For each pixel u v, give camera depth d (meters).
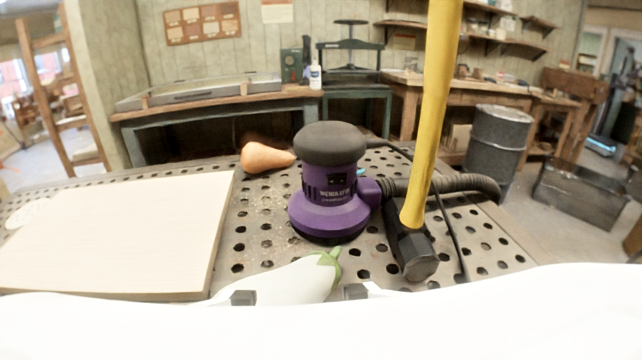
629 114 3.321
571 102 1.986
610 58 2.794
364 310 0.059
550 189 1.773
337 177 0.317
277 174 0.537
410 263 0.271
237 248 0.533
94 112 1.295
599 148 2.912
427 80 0.221
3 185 1.581
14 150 3.774
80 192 0.451
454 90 1.808
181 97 1.363
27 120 3.851
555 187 1.734
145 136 1.883
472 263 0.312
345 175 0.318
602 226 1.493
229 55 1.986
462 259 0.307
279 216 0.413
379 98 2.341
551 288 0.053
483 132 1.687
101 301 0.058
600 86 1.820
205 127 2.276
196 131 2.276
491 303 0.052
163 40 1.792
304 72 1.639
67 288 0.243
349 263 0.325
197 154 2.170
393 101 2.481
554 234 1.515
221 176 0.494
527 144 2.210
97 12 1.133
